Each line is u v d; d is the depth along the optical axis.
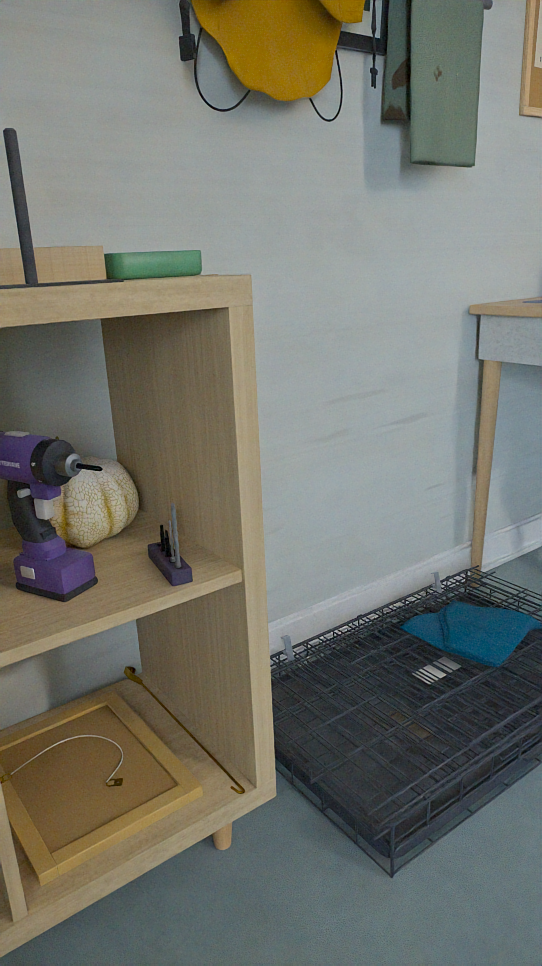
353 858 1.033
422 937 0.910
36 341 1.073
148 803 0.953
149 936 0.927
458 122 1.350
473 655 1.312
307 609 1.564
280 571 1.497
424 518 1.750
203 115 1.148
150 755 1.055
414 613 1.563
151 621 1.192
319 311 1.392
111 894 0.992
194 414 0.901
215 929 0.933
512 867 1.007
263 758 0.990
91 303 0.685
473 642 1.337
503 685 1.315
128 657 1.315
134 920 0.951
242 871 1.019
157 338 0.938
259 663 0.940
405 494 1.684
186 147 1.144
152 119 1.099
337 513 1.559
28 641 0.741
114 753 1.062
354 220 1.390
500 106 1.562
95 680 1.283
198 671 1.075
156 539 0.998
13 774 1.028
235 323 0.790
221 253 1.229
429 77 1.273
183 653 1.108
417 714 1.174
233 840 1.074
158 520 1.072
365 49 1.287
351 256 1.407
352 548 1.617
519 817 1.094
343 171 1.345
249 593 0.899
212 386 0.847
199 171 1.167
